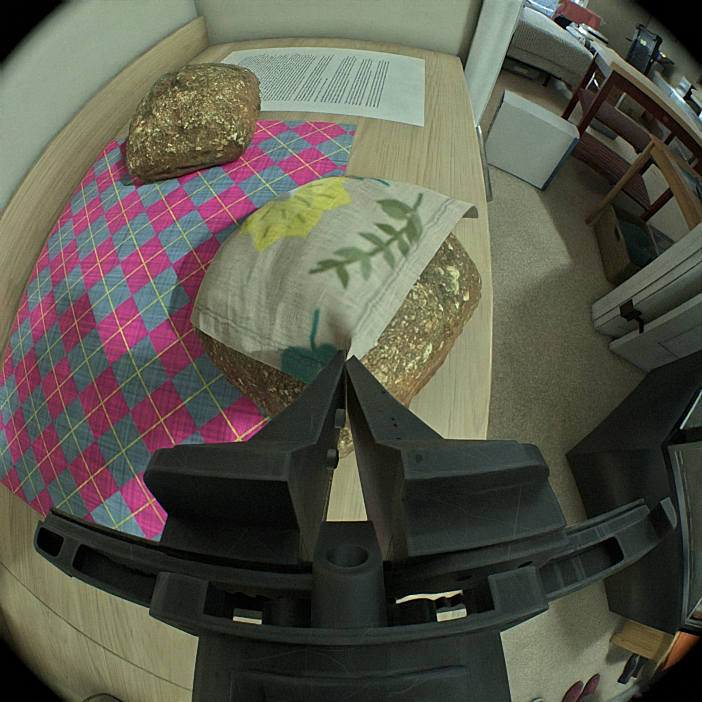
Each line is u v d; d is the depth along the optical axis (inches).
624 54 83.22
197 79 8.10
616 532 2.09
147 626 6.01
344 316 4.91
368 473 3.37
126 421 7.90
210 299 6.34
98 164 11.10
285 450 2.07
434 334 6.33
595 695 23.81
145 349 8.54
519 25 55.94
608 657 28.21
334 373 4.16
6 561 5.50
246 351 5.86
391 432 2.99
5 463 6.88
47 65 4.96
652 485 22.43
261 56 14.25
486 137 55.74
